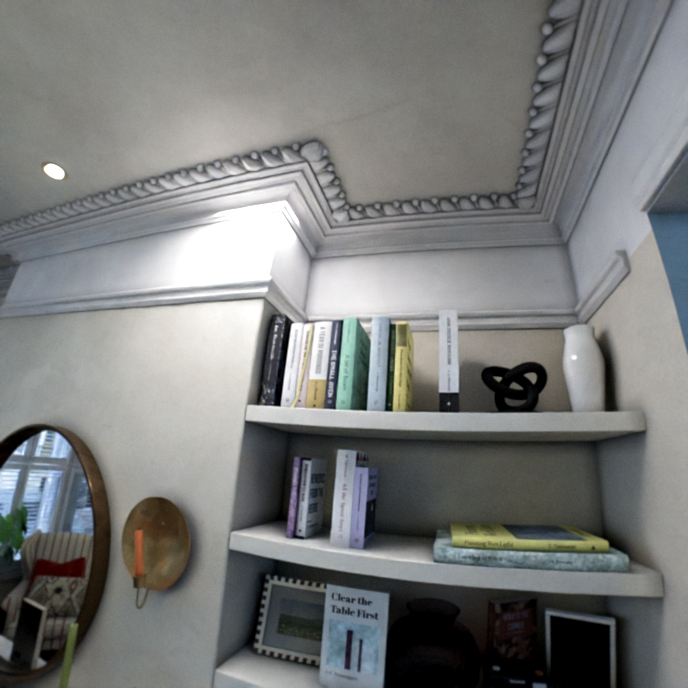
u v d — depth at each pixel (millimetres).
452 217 1208
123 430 1018
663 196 599
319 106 850
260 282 1044
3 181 1124
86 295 1304
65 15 625
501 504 950
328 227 1316
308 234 1329
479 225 1212
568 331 911
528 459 974
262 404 973
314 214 1250
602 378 828
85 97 818
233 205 1198
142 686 728
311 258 1419
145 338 1125
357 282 1336
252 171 1074
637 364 716
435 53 695
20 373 1262
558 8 561
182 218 1261
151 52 713
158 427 987
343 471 868
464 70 724
